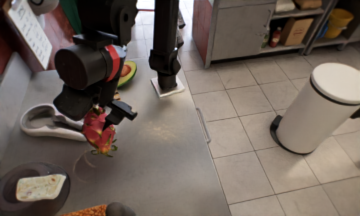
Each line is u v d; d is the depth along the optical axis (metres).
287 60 2.185
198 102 1.831
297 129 1.367
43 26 0.927
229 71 2.082
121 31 0.324
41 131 0.568
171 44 0.555
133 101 0.668
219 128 1.662
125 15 0.349
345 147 1.553
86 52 0.299
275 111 1.766
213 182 0.506
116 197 0.485
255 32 1.864
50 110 0.627
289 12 1.845
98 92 0.387
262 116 1.734
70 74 0.308
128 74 0.697
